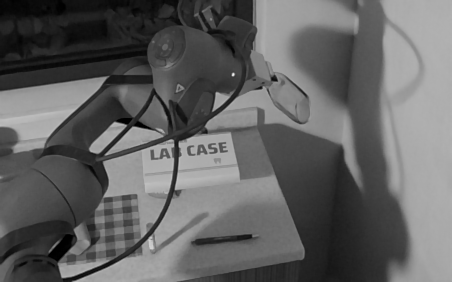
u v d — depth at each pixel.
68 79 1.628
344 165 1.821
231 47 1.153
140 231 1.446
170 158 1.506
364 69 1.568
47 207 0.943
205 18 1.224
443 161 1.241
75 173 0.975
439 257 1.316
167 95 1.082
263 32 1.570
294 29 1.561
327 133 1.784
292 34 1.569
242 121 1.677
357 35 1.579
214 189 1.537
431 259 1.354
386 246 1.596
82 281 1.349
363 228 1.742
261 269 1.441
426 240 1.366
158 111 1.098
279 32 1.558
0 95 1.598
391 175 1.502
